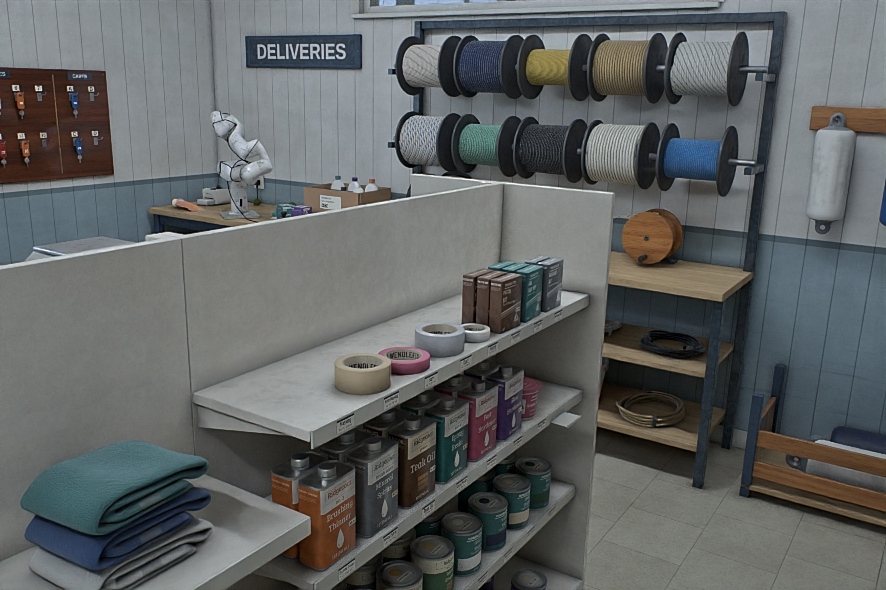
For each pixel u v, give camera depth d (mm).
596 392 2395
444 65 3953
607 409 3815
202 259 1491
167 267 1427
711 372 3323
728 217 3685
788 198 3528
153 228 5117
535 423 2161
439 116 4426
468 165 4120
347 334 1895
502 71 3750
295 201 5149
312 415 1431
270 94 5078
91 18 4538
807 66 3381
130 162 4899
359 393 1530
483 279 1927
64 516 1127
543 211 2369
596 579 2796
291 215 4504
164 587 1195
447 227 2192
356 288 1896
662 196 3834
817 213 3295
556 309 2167
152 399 1446
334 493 1470
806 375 3639
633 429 3596
